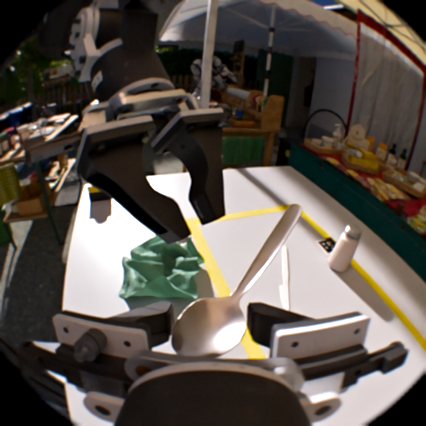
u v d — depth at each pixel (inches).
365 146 53.74
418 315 13.82
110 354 2.88
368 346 12.36
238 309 6.24
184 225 5.57
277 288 17.53
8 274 45.46
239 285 6.82
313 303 16.25
